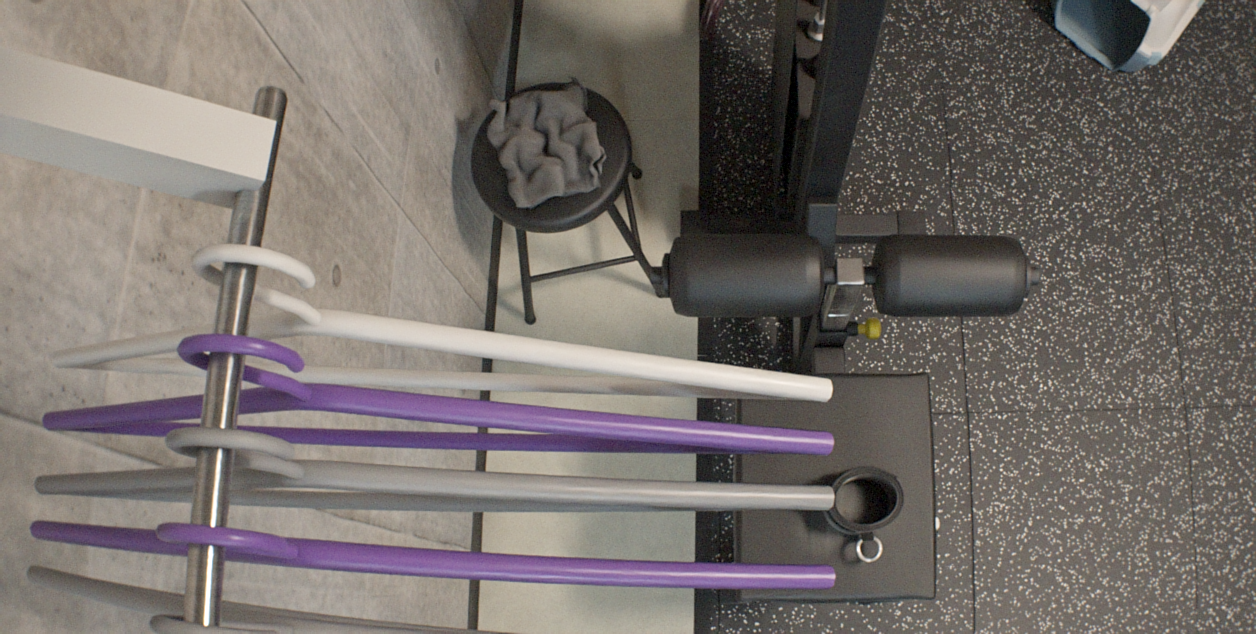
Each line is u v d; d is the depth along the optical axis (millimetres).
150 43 736
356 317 365
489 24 1940
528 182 1582
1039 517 1808
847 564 1326
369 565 341
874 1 1059
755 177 2062
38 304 602
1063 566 1775
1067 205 1998
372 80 1285
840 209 2028
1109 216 1984
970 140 2057
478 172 1609
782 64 1579
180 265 806
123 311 715
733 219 1976
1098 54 2084
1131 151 2026
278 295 336
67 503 629
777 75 1736
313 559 335
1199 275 1930
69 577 406
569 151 1558
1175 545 1766
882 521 1272
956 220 2004
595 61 2175
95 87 265
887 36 2148
